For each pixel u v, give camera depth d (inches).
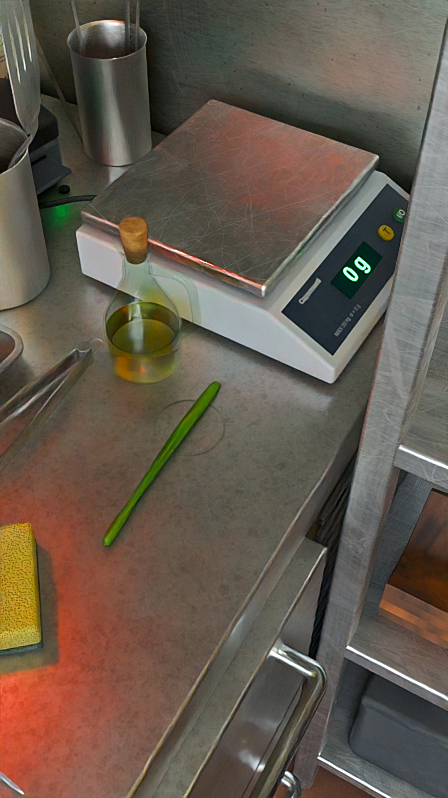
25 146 30.84
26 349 33.79
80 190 40.47
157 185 34.89
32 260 34.37
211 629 26.25
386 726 46.42
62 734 24.19
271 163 35.93
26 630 24.82
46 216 39.19
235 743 31.10
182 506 29.12
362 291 33.73
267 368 33.24
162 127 43.92
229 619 26.47
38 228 34.12
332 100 37.89
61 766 23.64
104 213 33.68
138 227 28.33
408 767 48.70
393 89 36.07
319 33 36.06
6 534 26.81
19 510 28.97
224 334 33.66
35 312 35.14
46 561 27.72
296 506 29.15
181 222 33.36
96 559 27.78
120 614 26.55
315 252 33.72
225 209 33.91
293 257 32.24
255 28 37.41
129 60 37.95
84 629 26.22
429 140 20.12
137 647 25.86
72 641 25.97
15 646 25.34
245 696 29.20
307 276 33.00
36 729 24.28
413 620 37.85
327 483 30.95
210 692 28.50
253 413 31.78
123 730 24.27
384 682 46.10
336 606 37.56
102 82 38.35
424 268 22.71
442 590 38.61
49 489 29.53
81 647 25.85
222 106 38.73
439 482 28.40
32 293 35.35
